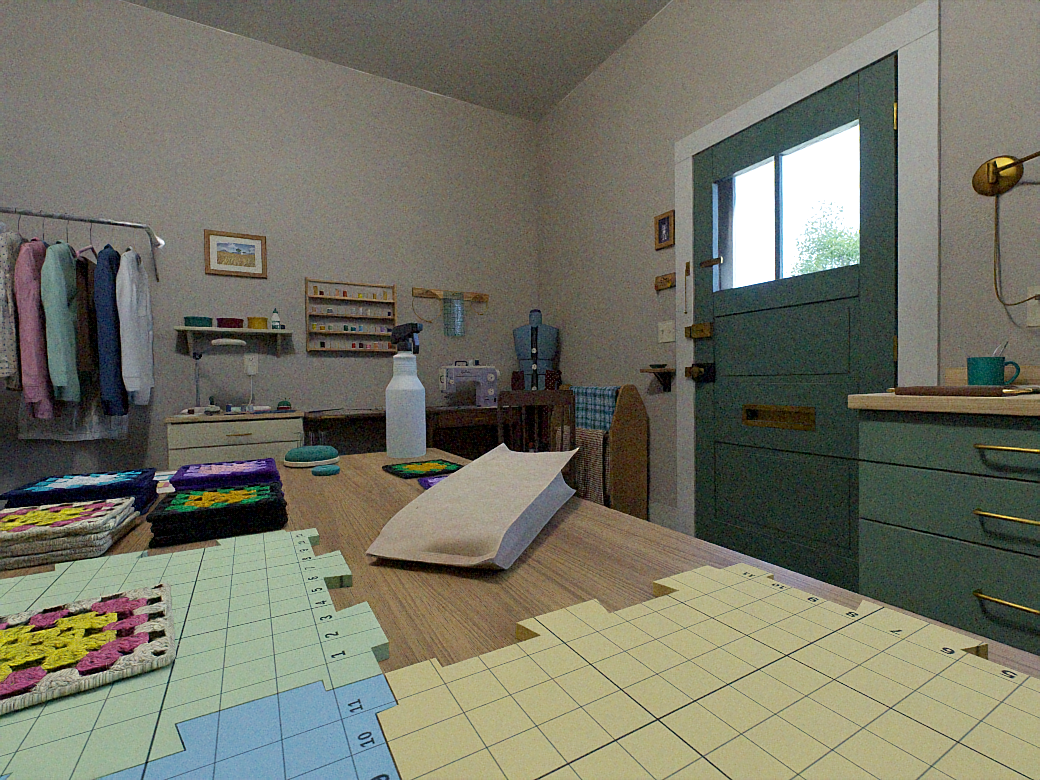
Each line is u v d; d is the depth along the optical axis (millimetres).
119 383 2130
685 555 456
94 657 268
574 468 2470
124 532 543
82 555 467
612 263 2944
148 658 266
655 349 2648
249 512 543
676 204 2471
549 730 217
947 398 1056
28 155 2280
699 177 2344
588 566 433
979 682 247
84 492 594
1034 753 200
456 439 3312
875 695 238
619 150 2867
